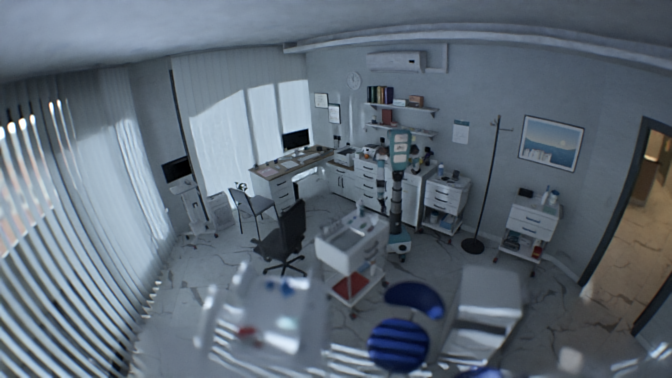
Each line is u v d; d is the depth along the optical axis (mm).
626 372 114
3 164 652
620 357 1102
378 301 2467
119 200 2095
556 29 1583
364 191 3936
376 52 3259
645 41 861
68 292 1116
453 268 2785
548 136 2243
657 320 960
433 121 3243
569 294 2040
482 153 2911
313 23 2378
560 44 1455
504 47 2263
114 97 2135
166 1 911
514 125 2510
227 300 2481
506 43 1994
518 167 2628
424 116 3310
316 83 4516
